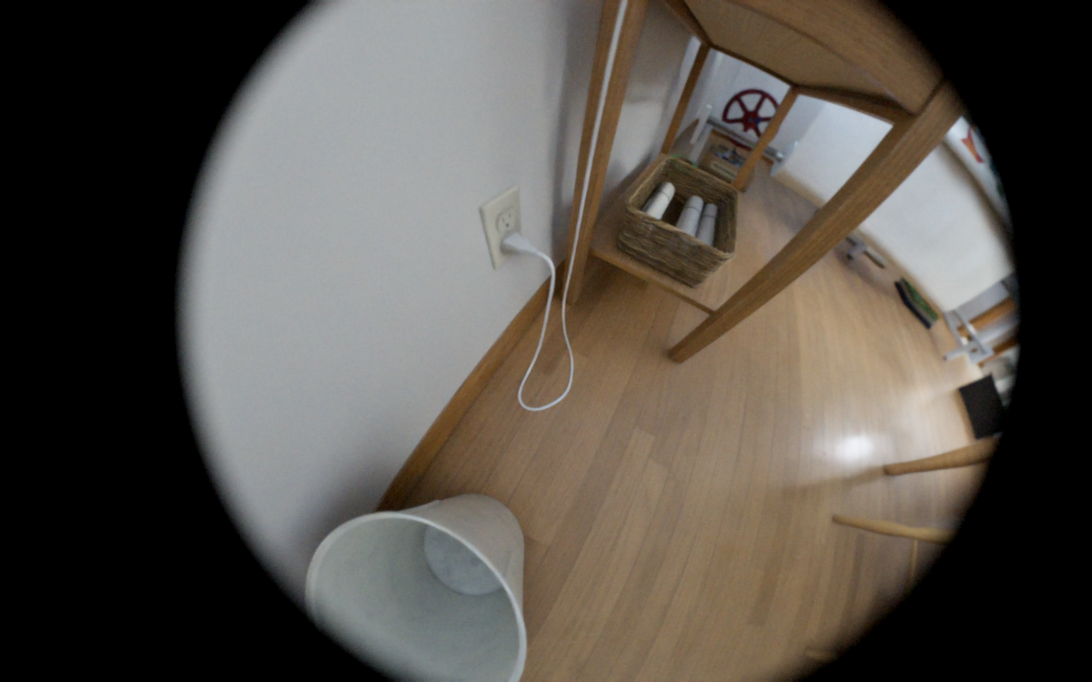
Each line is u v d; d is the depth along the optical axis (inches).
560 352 22.42
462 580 11.21
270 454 4.03
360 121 3.91
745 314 15.47
